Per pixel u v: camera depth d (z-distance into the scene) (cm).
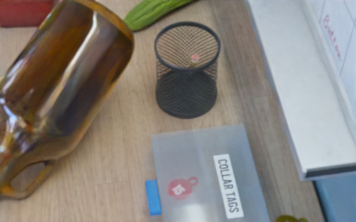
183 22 90.1
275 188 86.3
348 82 67.5
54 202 85.0
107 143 90.4
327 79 71.6
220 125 92.3
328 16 71.0
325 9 71.7
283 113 67.8
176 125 92.2
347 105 67.5
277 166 88.3
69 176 87.3
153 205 80.5
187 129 91.8
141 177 87.2
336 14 68.6
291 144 66.2
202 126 92.2
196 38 101.9
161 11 102.1
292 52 73.9
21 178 87.1
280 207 84.7
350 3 64.5
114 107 94.0
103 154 89.3
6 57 99.5
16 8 99.9
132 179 87.1
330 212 83.2
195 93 95.2
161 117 93.0
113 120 92.7
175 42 92.8
